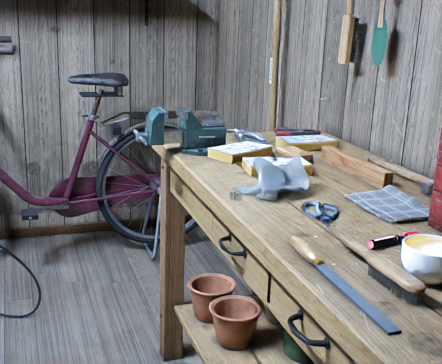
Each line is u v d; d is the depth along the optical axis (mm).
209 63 3483
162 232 2192
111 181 3178
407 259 1065
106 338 2446
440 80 1703
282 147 1904
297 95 2555
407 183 1682
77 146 3379
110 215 3173
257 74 2952
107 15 3232
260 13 2873
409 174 1700
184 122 1882
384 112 1967
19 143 3276
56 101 3275
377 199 1499
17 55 3147
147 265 3124
